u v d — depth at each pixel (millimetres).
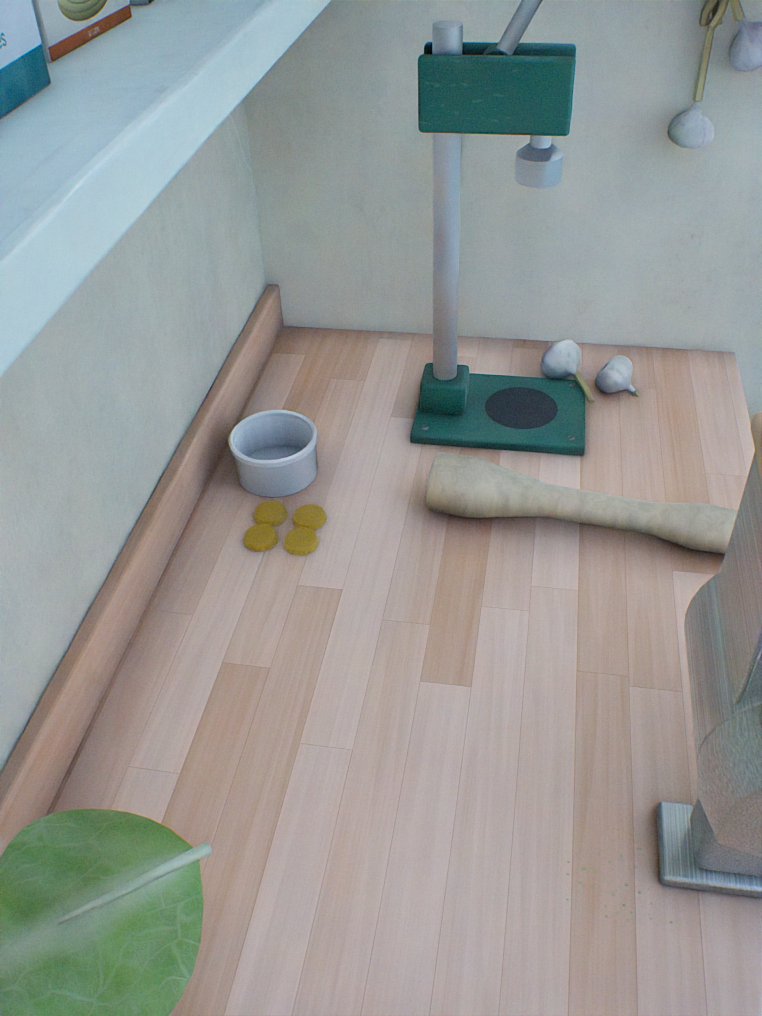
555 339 1146
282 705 742
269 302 1125
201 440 931
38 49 413
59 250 295
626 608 806
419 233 1086
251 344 1067
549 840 644
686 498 912
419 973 579
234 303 1047
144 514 834
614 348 1125
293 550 871
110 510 777
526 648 776
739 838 448
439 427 996
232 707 742
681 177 990
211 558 874
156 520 834
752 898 606
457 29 768
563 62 755
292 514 917
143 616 821
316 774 692
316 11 574
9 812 620
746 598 454
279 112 1019
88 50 471
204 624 811
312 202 1083
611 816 656
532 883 621
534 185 832
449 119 802
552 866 630
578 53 926
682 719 716
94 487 744
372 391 1075
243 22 460
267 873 634
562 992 567
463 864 634
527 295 1114
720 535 823
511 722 721
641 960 579
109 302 742
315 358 1134
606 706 728
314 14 570
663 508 842
